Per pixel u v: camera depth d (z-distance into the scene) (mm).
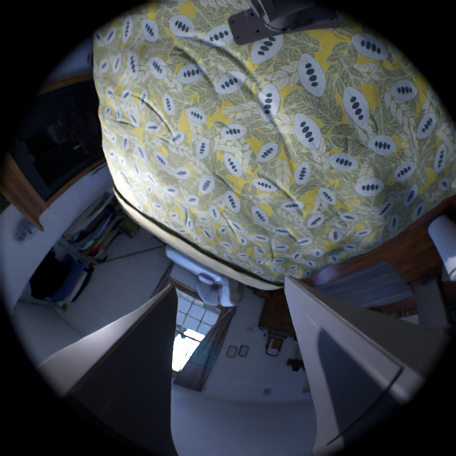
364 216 342
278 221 497
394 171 215
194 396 1457
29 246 623
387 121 152
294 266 720
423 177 176
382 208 292
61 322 1080
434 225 618
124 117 355
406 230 884
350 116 186
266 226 537
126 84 247
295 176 349
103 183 1529
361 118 178
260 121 275
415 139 137
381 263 1330
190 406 1146
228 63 187
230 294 2098
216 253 864
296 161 318
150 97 278
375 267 1424
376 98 133
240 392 1764
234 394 1714
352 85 140
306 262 665
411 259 1053
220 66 196
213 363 1893
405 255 1069
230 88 234
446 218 496
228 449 494
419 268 1060
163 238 974
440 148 105
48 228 855
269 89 211
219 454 410
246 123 290
